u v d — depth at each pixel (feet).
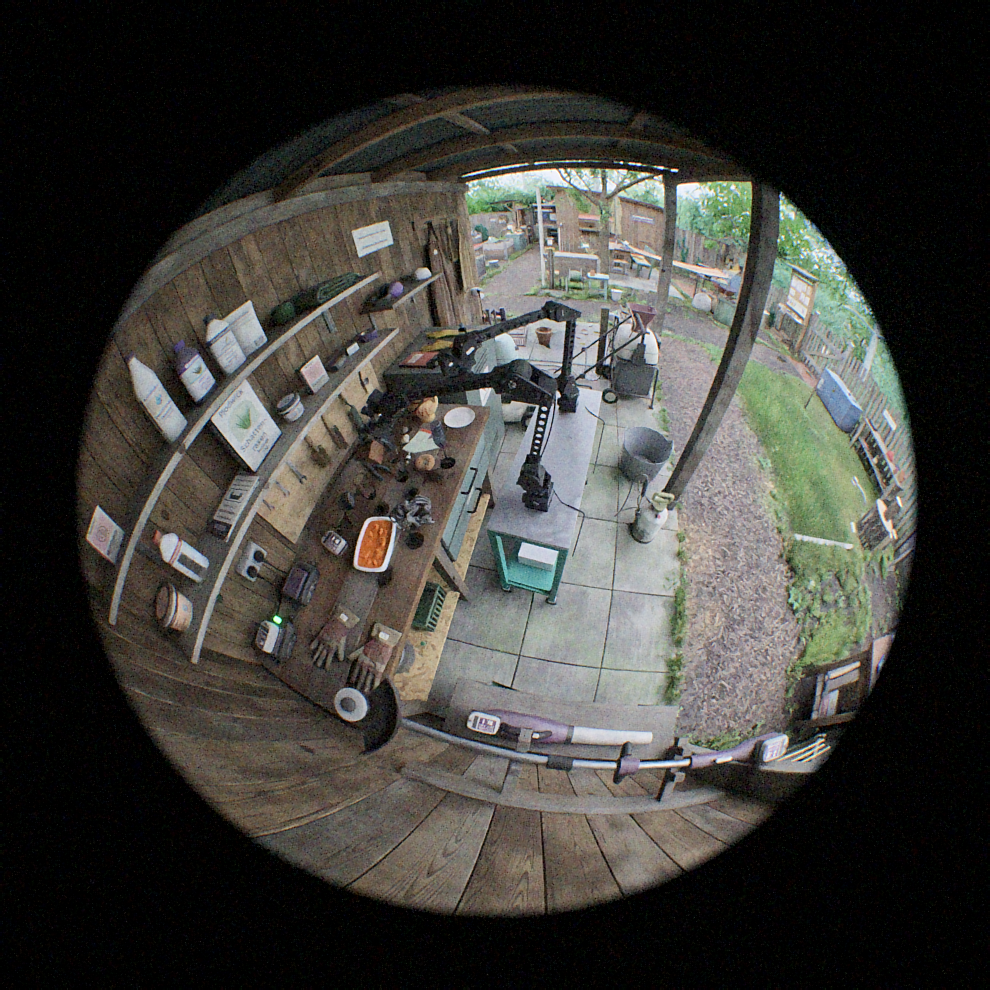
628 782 2.035
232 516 2.098
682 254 19.108
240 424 2.122
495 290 16.502
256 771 0.715
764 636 4.331
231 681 1.691
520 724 3.044
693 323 12.751
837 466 6.352
